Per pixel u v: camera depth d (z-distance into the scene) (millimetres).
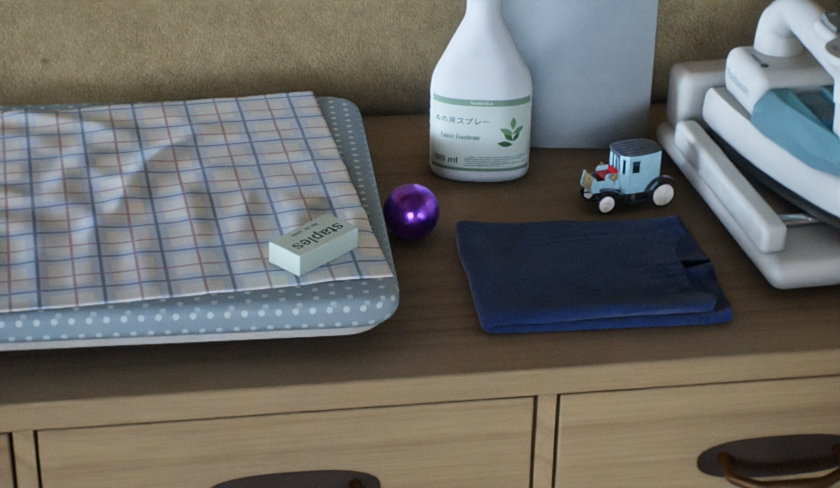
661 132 1503
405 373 1191
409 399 1193
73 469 1181
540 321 1239
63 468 1179
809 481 1240
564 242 1341
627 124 1510
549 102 1501
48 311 1166
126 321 1170
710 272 1309
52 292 1185
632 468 1252
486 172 1450
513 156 1446
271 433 1192
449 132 1437
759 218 1306
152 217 1288
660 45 1605
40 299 1177
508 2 1460
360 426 1201
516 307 1244
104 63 1531
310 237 1225
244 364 1197
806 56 1422
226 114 1455
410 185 1351
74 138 1408
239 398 1171
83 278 1203
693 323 1251
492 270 1289
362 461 1214
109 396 1159
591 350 1222
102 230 1265
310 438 1199
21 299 1177
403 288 1295
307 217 1290
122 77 1539
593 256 1322
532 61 1484
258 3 1528
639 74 1489
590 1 1460
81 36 1517
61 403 1153
